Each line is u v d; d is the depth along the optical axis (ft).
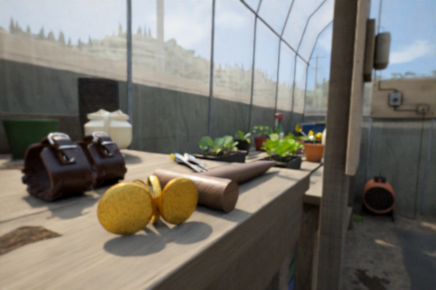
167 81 3.633
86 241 0.500
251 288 0.735
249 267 0.710
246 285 0.701
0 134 1.683
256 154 4.143
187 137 4.182
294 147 2.772
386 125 8.608
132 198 0.521
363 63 1.217
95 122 1.497
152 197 0.552
